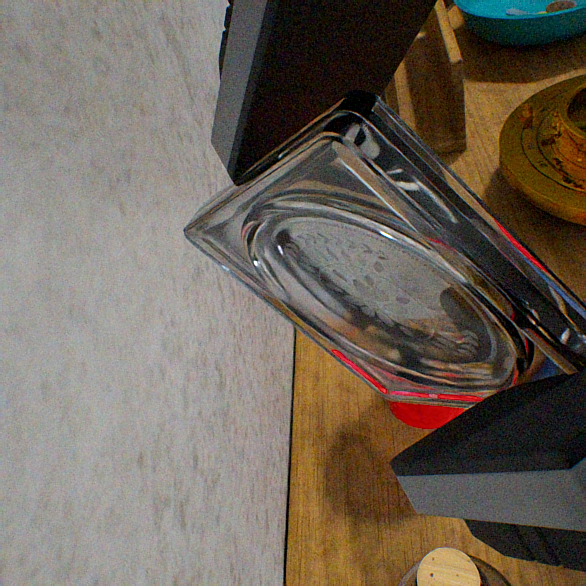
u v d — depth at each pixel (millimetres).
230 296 248
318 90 71
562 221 360
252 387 259
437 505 67
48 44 141
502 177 402
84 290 140
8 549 104
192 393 194
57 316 128
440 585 146
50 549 115
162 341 178
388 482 273
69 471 124
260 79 62
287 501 287
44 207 130
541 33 472
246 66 63
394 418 295
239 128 72
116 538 138
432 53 531
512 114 389
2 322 111
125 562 140
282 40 58
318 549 260
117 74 175
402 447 283
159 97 205
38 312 122
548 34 472
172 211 201
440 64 468
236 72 66
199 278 216
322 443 295
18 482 109
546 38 476
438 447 68
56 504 119
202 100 251
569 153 343
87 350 138
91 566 127
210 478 198
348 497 273
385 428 293
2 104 121
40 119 133
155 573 153
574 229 353
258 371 272
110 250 155
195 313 207
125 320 157
